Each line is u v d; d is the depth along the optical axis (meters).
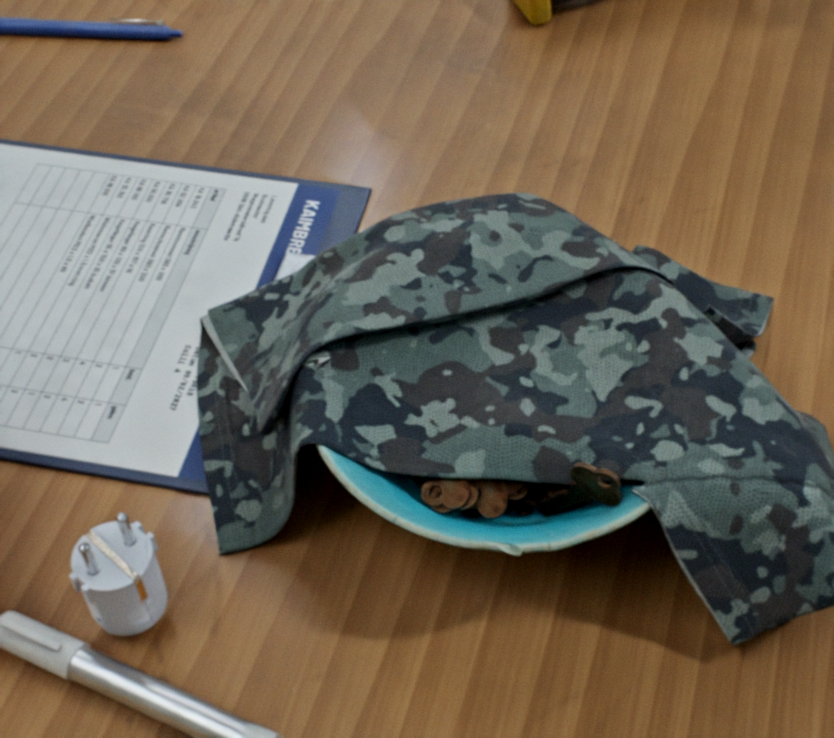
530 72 0.827
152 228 0.738
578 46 0.843
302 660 0.565
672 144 0.778
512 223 0.631
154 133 0.798
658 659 0.560
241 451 0.627
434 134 0.790
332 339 0.575
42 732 0.547
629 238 0.728
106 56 0.849
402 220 0.649
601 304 0.606
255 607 0.582
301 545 0.602
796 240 0.723
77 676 0.549
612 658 0.561
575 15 0.865
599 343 0.597
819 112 0.794
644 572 0.588
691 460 0.539
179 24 0.870
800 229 0.729
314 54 0.845
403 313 0.592
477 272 0.614
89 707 0.553
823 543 0.530
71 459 0.634
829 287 0.699
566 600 0.580
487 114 0.801
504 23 0.862
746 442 0.546
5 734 0.547
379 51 0.846
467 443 0.569
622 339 0.594
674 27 0.854
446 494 0.564
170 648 0.570
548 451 0.561
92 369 0.671
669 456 0.542
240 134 0.795
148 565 0.538
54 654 0.551
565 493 0.556
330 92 0.819
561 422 0.569
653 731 0.540
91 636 0.575
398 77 0.827
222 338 0.667
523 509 0.575
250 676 0.560
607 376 0.586
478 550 0.598
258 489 0.611
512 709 0.547
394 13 0.872
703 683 0.553
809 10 0.861
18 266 0.721
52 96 0.824
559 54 0.838
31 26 0.859
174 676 0.561
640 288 0.604
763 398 0.563
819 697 0.548
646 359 0.584
